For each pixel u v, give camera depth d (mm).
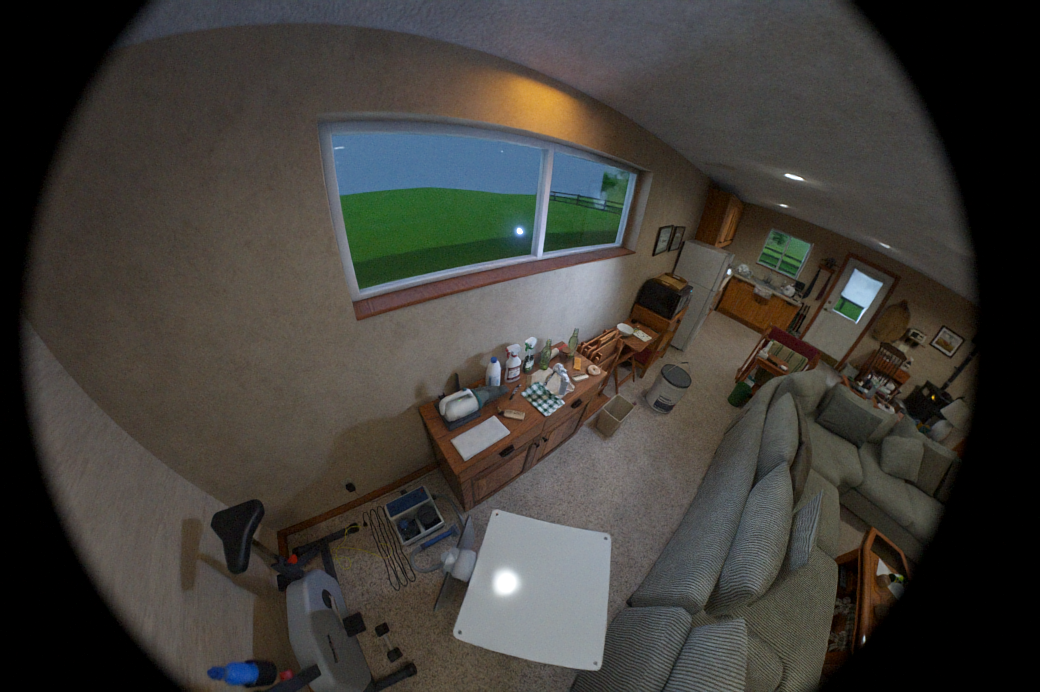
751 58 297
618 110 1013
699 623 545
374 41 420
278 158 456
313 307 714
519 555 639
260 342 640
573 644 409
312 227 603
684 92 618
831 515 715
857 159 400
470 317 1171
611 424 1851
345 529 1168
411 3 325
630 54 485
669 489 1513
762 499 702
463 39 506
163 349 423
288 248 585
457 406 1114
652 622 567
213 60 230
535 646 410
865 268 1938
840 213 1186
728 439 1508
